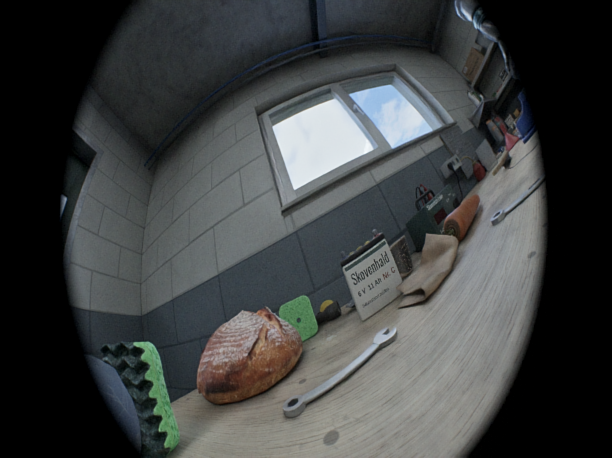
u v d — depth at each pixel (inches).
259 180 32.47
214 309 24.87
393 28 45.92
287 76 47.37
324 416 3.40
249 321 9.05
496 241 3.48
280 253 26.56
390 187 27.11
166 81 31.77
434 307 5.08
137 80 22.49
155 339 23.54
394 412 2.19
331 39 42.81
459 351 2.09
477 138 27.26
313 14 38.16
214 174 36.17
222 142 40.23
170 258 30.62
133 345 2.29
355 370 5.23
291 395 5.42
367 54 48.62
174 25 19.99
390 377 3.53
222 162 37.04
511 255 1.97
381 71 47.00
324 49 45.74
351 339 8.76
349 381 4.71
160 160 50.04
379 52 49.30
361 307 10.87
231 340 7.42
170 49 24.88
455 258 7.02
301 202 28.84
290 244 26.80
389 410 2.36
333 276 23.94
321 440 2.45
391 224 24.88
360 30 46.98
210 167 37.63
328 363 7.21
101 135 16.29
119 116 23.84
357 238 25.22
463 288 4.05
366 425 2.33
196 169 39.01
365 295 11.02
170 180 41.49
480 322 2.02
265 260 26.57
